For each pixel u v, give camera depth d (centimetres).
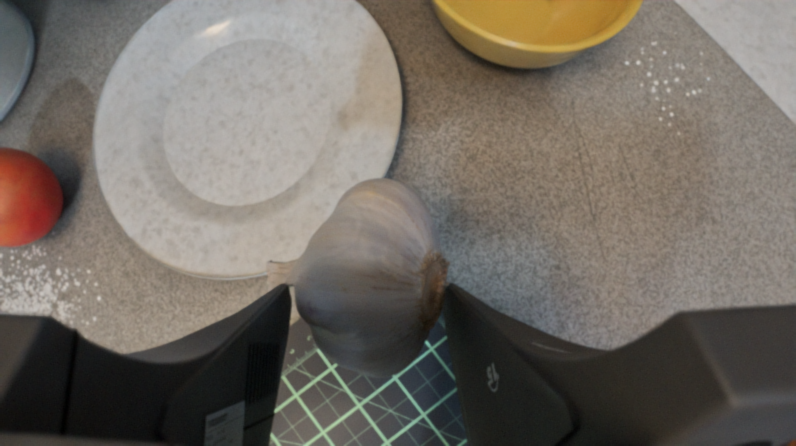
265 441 11.7
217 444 8.0
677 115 25.1
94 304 25.4
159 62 26.5
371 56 25.2
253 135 26.1
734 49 26.2
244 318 10.6
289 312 15.0
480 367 10.9
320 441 22.8
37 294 25.8
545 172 25.0
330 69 26.0
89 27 29.3
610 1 22.9
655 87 25.5
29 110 28.4
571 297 23.6
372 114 24.6
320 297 11.9
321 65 26.4
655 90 25.5
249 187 25.5
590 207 24.4
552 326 23.4
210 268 23.4
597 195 24.5
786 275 22.8
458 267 24.3
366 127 24.5
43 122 28.1
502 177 25.1
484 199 24.9
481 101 26.0
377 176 23.7
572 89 25.8
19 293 25.9
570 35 24.8
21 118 28.4
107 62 28.6
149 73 26.4
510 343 8.9
